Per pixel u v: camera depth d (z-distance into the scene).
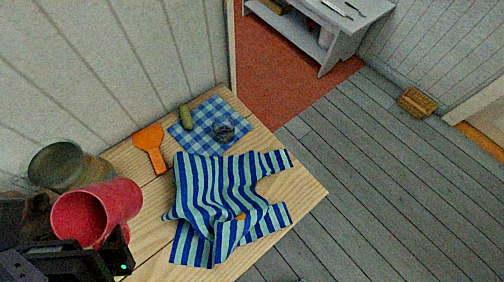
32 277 0.210
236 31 2.086
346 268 1.216
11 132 0.434
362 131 1.626
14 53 0.350
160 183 0.596
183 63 0.596
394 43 1.679
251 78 1.823
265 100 1.725
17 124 0.430
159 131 0.664
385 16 1.622
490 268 1.235
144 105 0.613
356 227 1.317
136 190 0.374
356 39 1.759
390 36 1.673
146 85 0.568
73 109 0.485
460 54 1.400
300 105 1.715
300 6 1.591
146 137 0.653
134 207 0.359
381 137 1.608
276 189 0.600
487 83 1.372
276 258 1.228
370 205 1.380
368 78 1.870
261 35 2.072
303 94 1.765
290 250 1.249
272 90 1.773
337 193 1.408
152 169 0.613
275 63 1.911
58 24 0.361
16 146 0.460
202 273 0.504
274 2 2.080
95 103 0.510
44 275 0.225
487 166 1.529
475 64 1.368
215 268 0.509
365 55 1.923
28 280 0.205
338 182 1.442
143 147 0.638
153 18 0.456
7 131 0.427
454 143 1.606
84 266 0.246
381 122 1.669
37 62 0.380
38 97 0.421
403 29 1.577
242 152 0.646
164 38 0.505
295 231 1.296
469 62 1.386
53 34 0.366
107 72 0.475
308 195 0.595
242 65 1.887
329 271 1.207
